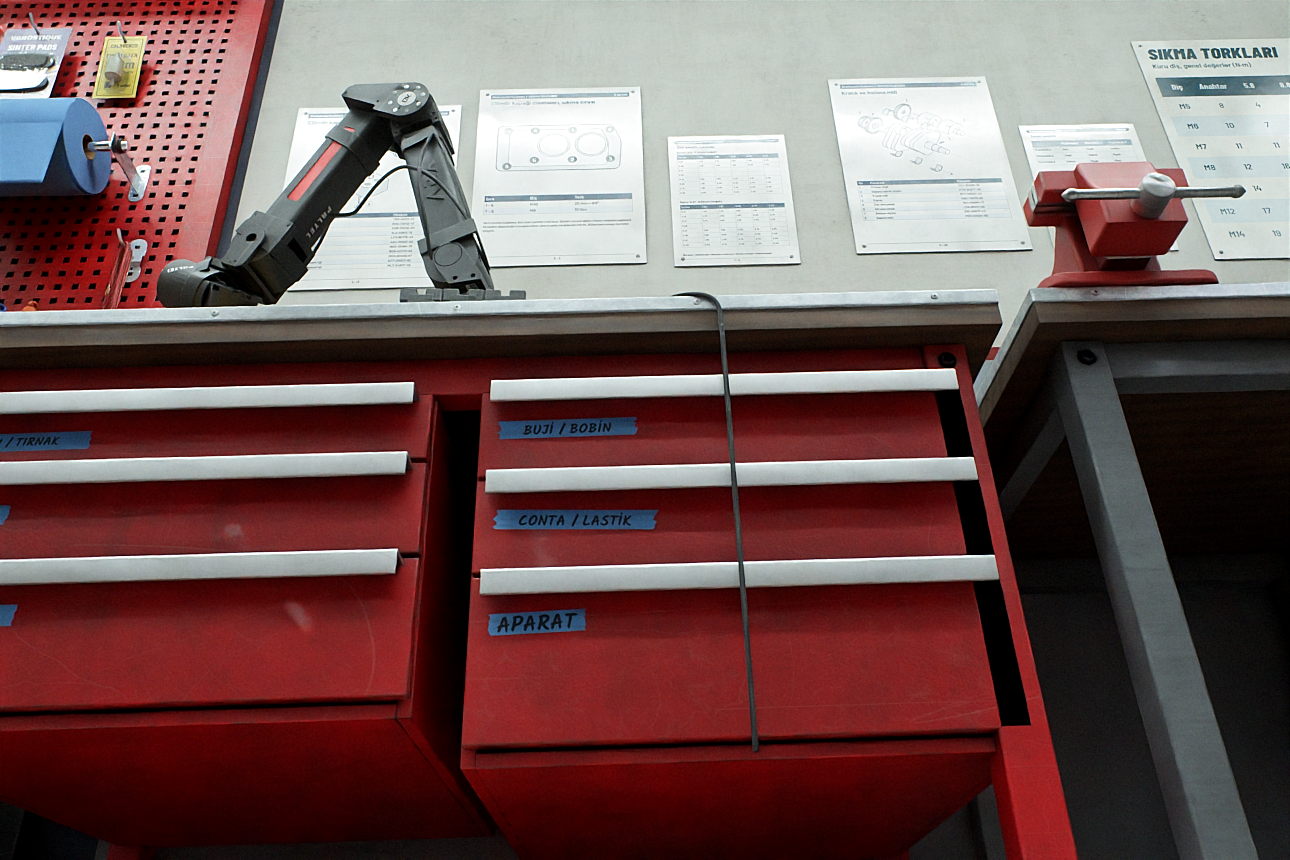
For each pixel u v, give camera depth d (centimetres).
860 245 177.1
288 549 87.4
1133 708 137.9
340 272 173.7
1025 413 109.0
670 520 88.9
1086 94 196.3
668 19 206.4
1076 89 197.0
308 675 82.0
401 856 128.3
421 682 85.9
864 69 199.4
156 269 169.7
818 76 198.4
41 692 81.2
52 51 191.5
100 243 172.4
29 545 87.4
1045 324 96.3
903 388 92.6
